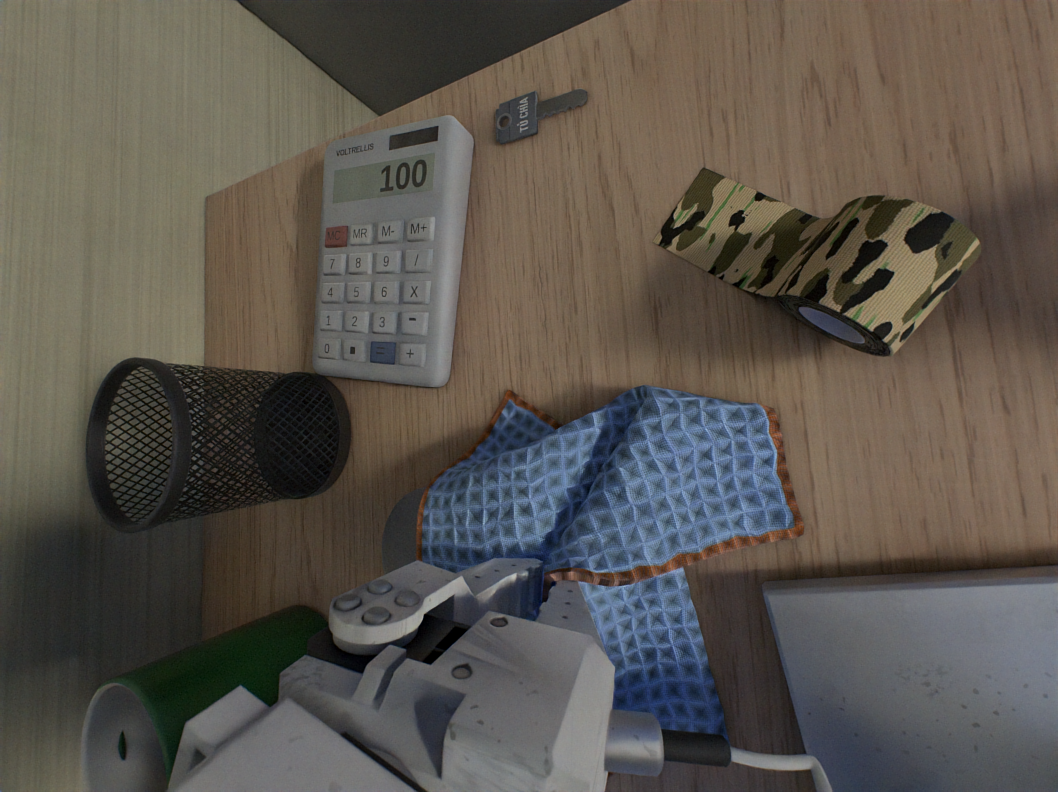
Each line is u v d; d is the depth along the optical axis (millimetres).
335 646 103
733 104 191
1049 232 146
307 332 302
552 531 183
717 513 174
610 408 192
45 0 290
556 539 184
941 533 154
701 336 192
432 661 104
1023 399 147
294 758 58
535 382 225
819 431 171
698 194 195
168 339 336
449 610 124
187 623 330
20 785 250
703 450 174
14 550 256
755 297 183
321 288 276
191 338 350
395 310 250
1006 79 153
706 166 195
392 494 261
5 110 269
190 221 358
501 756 73
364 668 96
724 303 188
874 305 134
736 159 189
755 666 176
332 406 283
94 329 297
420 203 242
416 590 116
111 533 296
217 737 59
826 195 174
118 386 227
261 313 325
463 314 247
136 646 302
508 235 237
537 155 232
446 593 120
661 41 207
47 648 265
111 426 301
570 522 186
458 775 75
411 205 245
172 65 356
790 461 175
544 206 228
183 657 221
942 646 143
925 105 162
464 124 254
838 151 173
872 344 146
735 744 177
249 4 414
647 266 203
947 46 161
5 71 271
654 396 180
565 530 180
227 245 348
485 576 152
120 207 317
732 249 188
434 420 251
